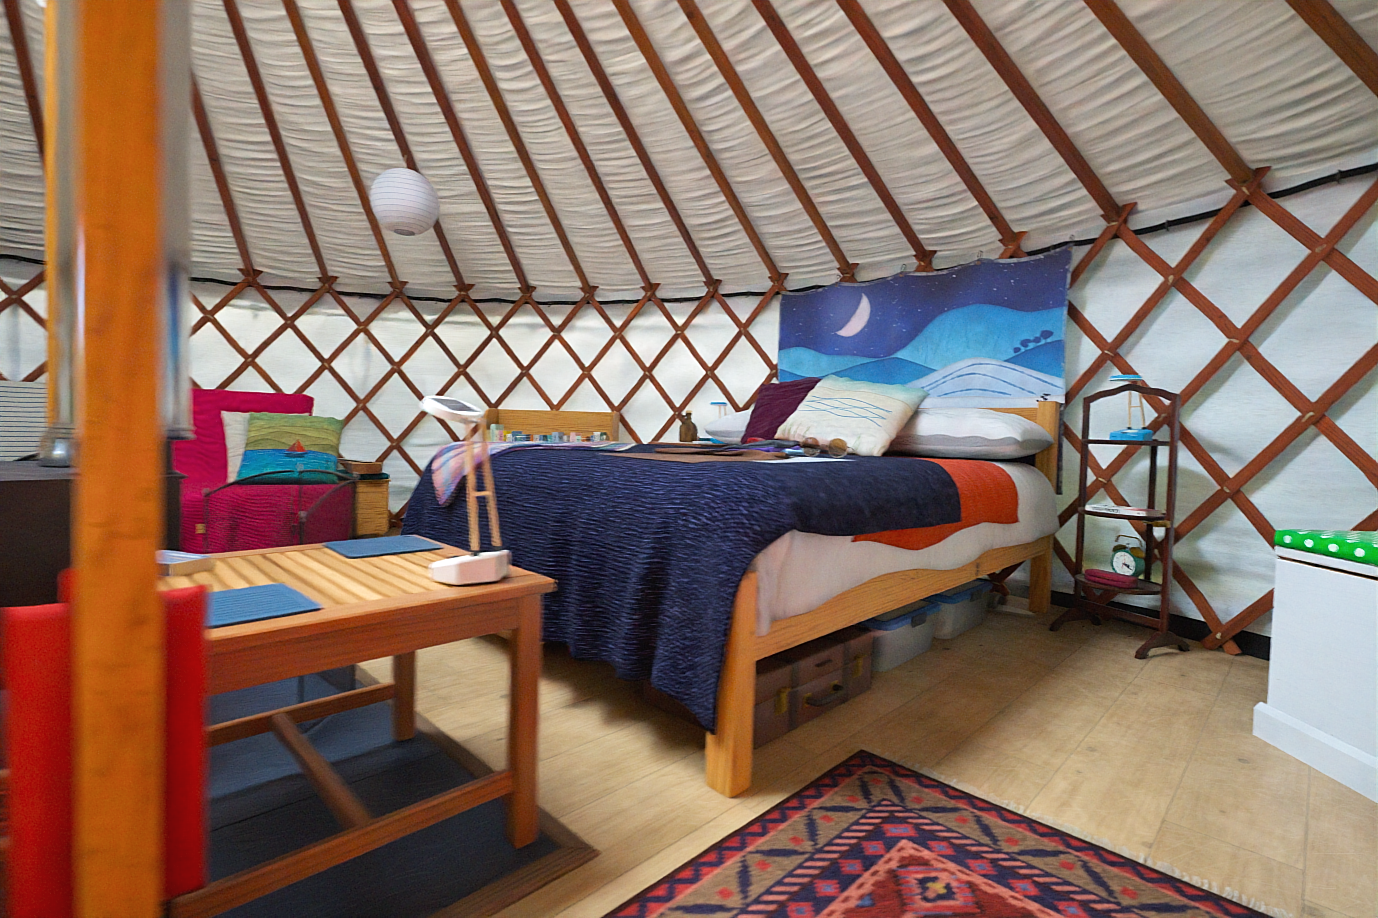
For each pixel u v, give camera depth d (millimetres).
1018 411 2706
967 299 2890
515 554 1758
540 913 932
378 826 903
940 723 1588
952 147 2519
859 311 3283
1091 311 2625
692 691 1300
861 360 3265
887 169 2775
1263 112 1930
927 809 1211
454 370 4290
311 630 809
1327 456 1974
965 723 1592
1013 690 1810
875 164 2780
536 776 1072
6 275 3426
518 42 2684
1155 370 2430
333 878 977
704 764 1361
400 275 4138
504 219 3667
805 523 1295
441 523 2094
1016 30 2035
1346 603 1376
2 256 3398
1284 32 1713
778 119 2725
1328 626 1414
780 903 959
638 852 1073
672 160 3103
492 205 3539
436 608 922
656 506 1384
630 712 1600
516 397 4290
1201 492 2289
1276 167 2072
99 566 561
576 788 1257
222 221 3585
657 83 2735
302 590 955
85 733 559
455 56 2779
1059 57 2054
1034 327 2694
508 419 4132
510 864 1020
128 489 572
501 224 3681
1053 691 1811
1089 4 1833
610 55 2667
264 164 3277
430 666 1864
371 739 1407
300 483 1814
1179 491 2352
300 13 2635
